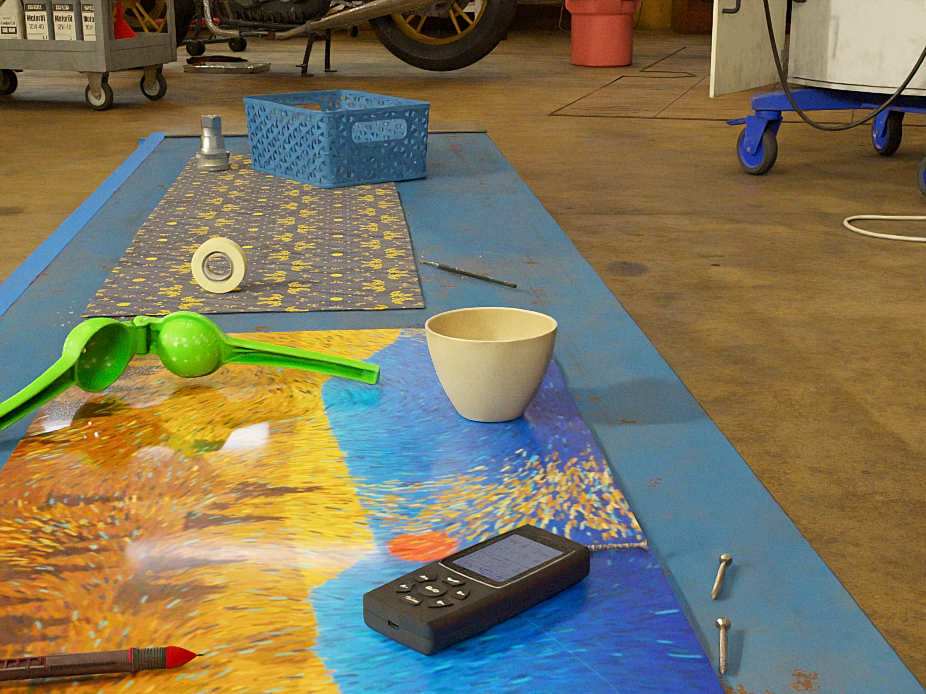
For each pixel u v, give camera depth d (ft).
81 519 2.830
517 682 2.196
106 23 14.552
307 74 18.799
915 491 4.452
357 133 7.567
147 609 2.444
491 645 2.313
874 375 5.653
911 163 11.125
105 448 3.230
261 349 3.657
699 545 2.725
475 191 6.673
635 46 24.177
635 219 8.895
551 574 2.441
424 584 2.375
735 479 3.061
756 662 2.280
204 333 3.613
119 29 15.444
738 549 2.707
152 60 15.482
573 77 18.521
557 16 29.094
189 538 2.737
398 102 7.193
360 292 4.707
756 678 2.230
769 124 10.507
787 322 6.452
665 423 3.422
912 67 9.390
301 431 3.339
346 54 22.643
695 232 8.484
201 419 3.426
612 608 2.440
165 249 5.391
